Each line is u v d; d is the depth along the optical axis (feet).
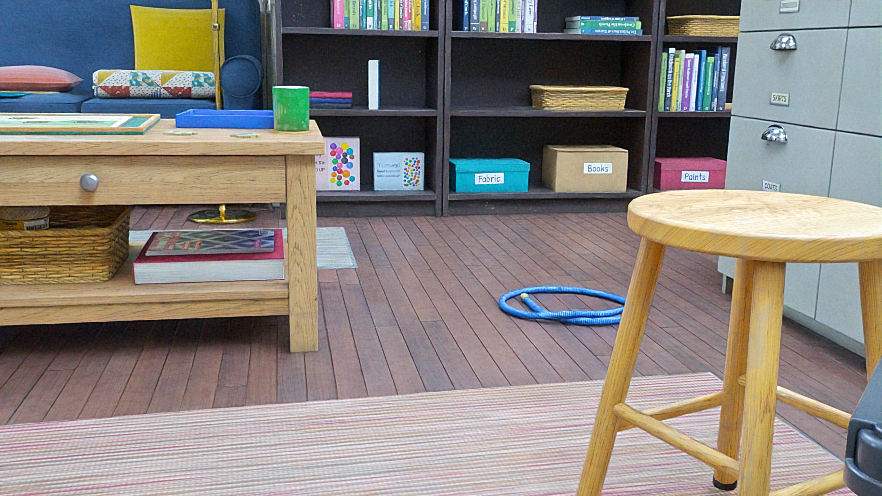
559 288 7.947
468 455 4.689
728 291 8.042
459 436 4.917
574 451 4.760
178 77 11.436
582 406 5.367
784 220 3.257
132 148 5.727
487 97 12.275
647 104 11.713
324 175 11.475
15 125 6.218
